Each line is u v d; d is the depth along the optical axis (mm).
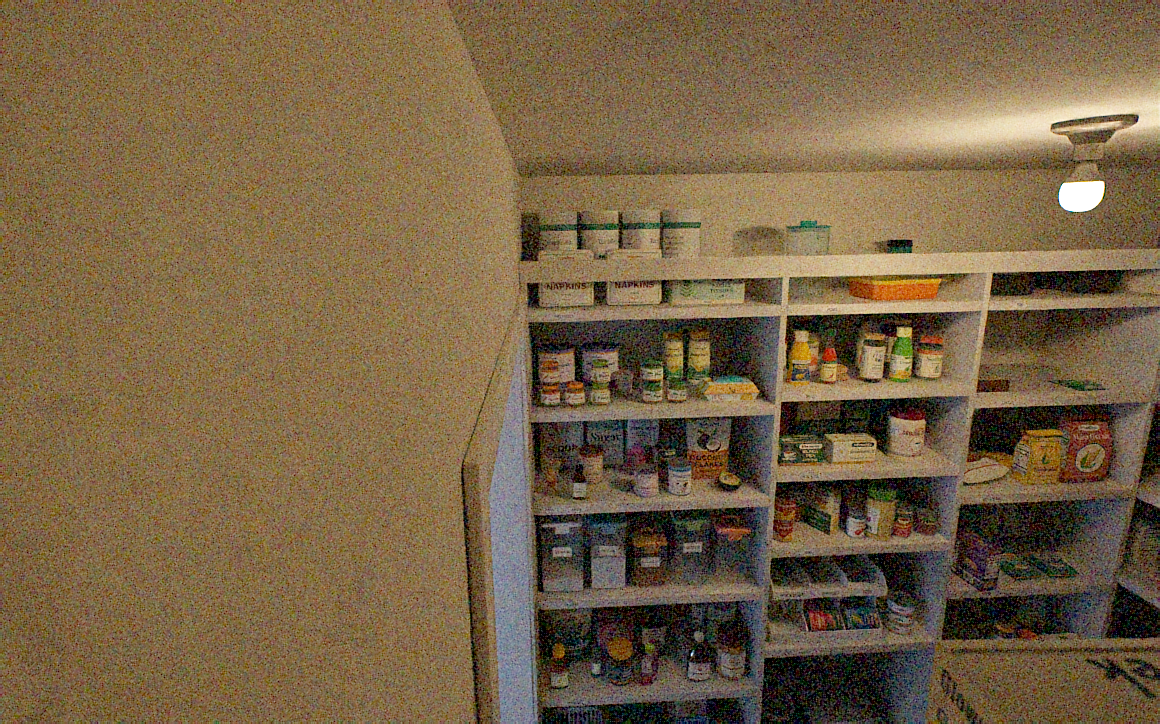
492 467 536
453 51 452
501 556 1630
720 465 1858
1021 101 823
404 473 262
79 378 81
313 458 161
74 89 81
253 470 128
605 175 1900
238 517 121
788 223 1963
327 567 169
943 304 1635
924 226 1987
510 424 1546
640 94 735
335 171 184
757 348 1803
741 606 2022
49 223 77
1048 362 2078
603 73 631
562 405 1708
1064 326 2010
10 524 70
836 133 1089
